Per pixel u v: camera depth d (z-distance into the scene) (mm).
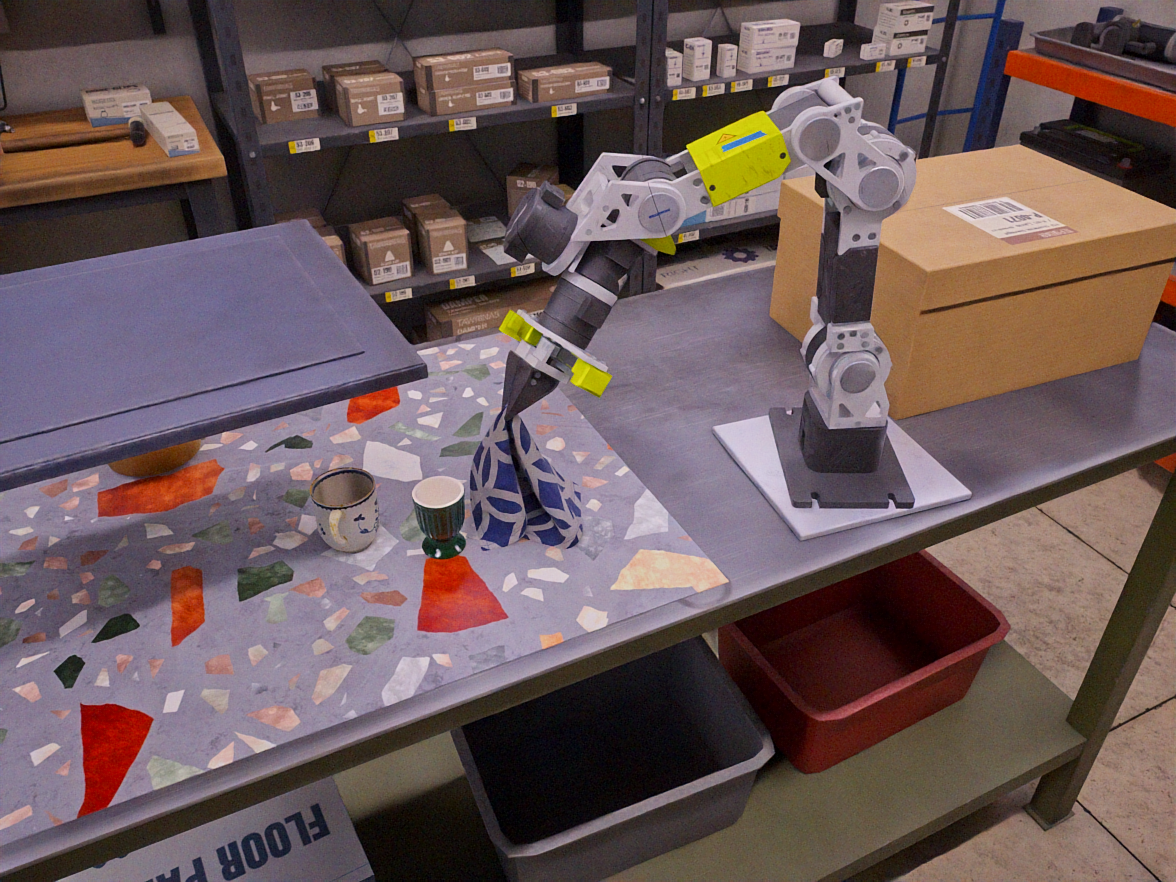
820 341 982
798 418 1127
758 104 3028
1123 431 1142
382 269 2295
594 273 891
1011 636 2092
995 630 1571
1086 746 1585
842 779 1513
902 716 1551
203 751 761
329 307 854
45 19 2086
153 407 724
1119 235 1128
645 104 2328
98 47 2156
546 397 1192
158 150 1947
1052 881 1631
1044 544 2341
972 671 1588
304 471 1064
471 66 2133
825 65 2544
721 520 1001
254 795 773
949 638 1677
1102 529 2389
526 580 924
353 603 897
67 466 676
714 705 1495
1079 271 1134
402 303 2826
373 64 2186
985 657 1723
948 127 3393
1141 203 1205
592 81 2277
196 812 754
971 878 1634
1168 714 1921
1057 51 2486
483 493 962
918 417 1163
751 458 1077
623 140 2878
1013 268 1088
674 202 844
